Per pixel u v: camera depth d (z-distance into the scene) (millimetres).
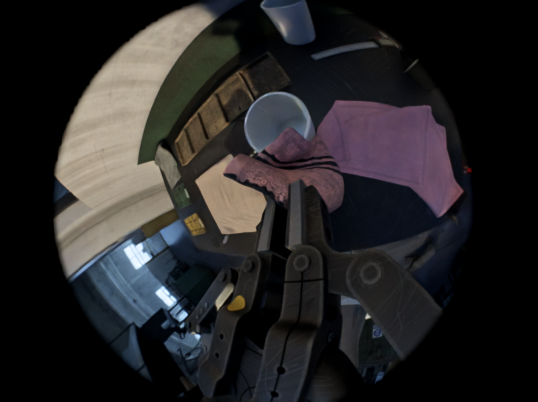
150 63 69
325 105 155
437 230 397
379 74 72
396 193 148
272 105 127
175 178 439
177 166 405
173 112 269
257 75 166
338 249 249
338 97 138
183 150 343
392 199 156
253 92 188
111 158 224
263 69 156
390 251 798
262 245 51
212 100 229
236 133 190
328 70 118
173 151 386
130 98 113
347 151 168
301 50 111
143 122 229
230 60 168
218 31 69
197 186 385
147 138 295
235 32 84
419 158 95
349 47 65
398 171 129
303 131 188
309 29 58
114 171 297
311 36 75
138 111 174
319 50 98
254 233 347
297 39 88
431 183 89
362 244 217
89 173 146
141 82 99
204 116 257
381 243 192
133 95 114
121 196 552
